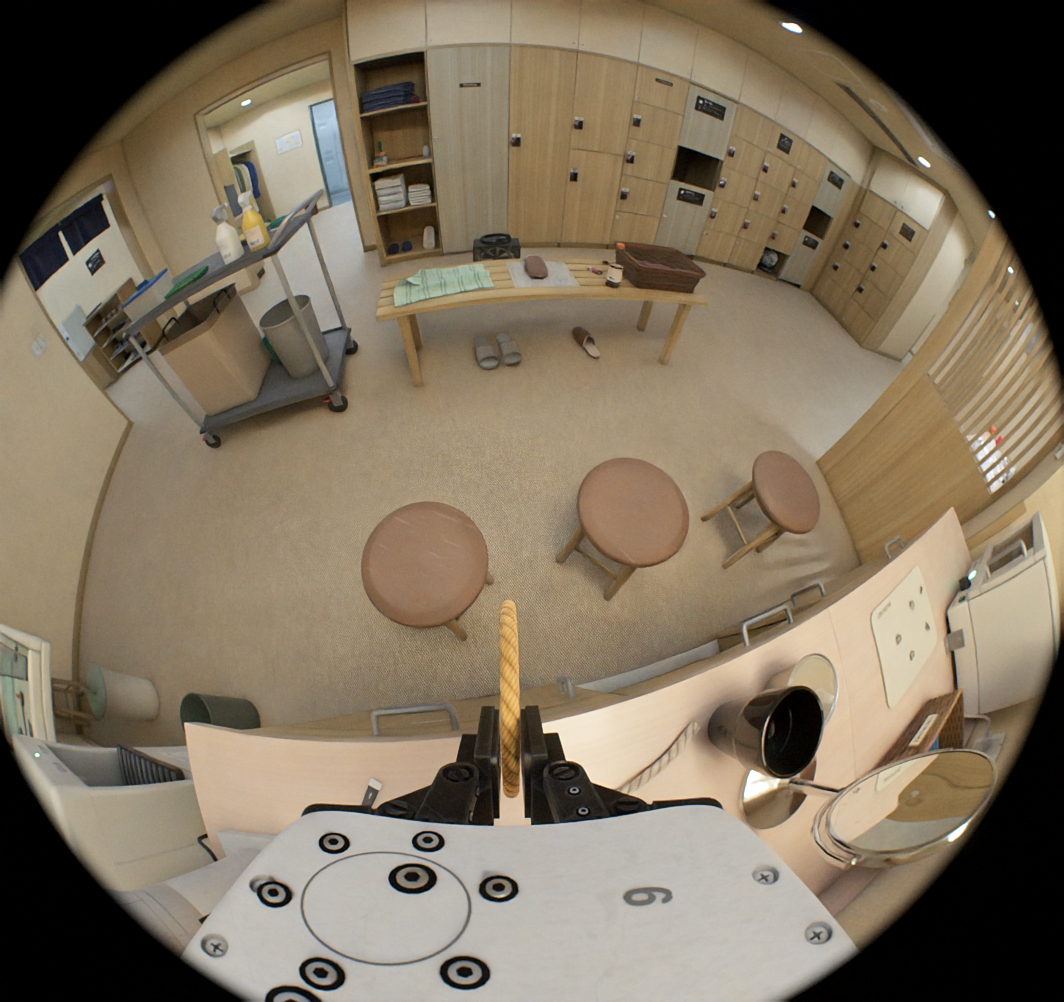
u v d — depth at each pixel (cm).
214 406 123.4
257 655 96.7
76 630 76.9
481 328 176.7
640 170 171.7
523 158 162.1
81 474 99.7
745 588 112.8
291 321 109.7
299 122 210.6
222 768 21.4
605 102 118.6
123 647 85.2
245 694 89.2
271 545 116.8
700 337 184.5
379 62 74.8
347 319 185.9
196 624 98.4
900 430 84.1
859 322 216.4
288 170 279.8
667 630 106.6
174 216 118.7
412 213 220.5
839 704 25.4
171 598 101.7
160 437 145.4
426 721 47.9
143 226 99.9
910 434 78.6
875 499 104.9
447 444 139.2
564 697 52.9
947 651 24.2
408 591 72.2
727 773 23.8
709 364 171.7
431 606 70.9
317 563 114.5
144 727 70.1
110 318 137.4
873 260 158.9
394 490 129.0
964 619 21.8
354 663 99.4
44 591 55.5
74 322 104.4
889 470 94.3
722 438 145.7
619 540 78.6
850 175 110.8
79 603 85.6
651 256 135.5
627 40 64.2
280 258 266.1
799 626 30.7
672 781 24.1
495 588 113.1
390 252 218.1
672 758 24.4
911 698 22.8
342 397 141.4
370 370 161.0
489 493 129.2
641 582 114.5
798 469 90.5
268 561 113.7
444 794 6.7
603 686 90.9
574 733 26.9
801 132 94.8
